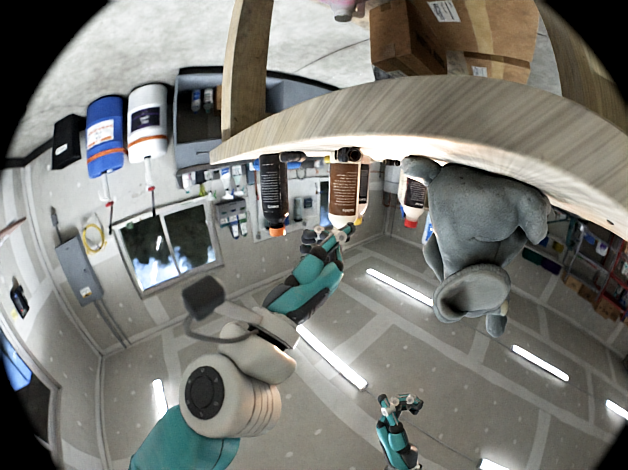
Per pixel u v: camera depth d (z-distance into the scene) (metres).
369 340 1.946
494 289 0.175
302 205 2.690
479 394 1.200
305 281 0.141
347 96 0.091
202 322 2.026
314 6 0.359
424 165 0.181
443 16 0.131
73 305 0.789
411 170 0.188
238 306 0.097
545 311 1.943
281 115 0.143
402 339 1.936
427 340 1.892
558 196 0.082
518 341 1.611
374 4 0.240
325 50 0.830
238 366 0.098
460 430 0.955
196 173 1.250
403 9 0.209
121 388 0.944
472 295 0.197
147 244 5.686
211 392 0.083
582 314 1.270
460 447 0.820
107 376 0.955
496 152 0.054
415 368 1.600
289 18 0.446
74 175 0.546
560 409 0.562
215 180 1.753
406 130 0.078
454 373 1.475
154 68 0.473
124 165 0.973
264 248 2.553
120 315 1.331
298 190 2.540
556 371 0.952
